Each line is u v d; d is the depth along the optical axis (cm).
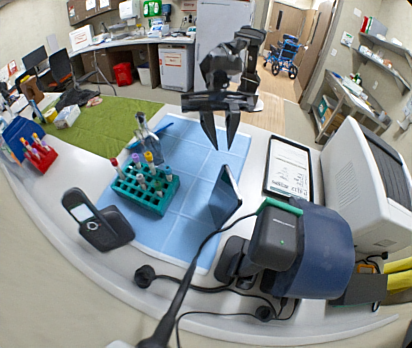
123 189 36.5
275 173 45.3
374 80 100.2
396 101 68.5
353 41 104.1
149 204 33.8
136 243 32.7
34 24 89.1
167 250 32.4
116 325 10.6
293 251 16.4
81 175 42.1
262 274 30.1
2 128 39.1
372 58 76.7
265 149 51.4
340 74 156.6
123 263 30.0
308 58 204.1
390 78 69.9
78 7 131.8
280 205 21.3
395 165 27.1
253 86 71.6
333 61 148.0
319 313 22.4
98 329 8.1
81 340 5.2
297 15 268.9
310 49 193.2
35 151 37.1
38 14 80.0
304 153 51.1
